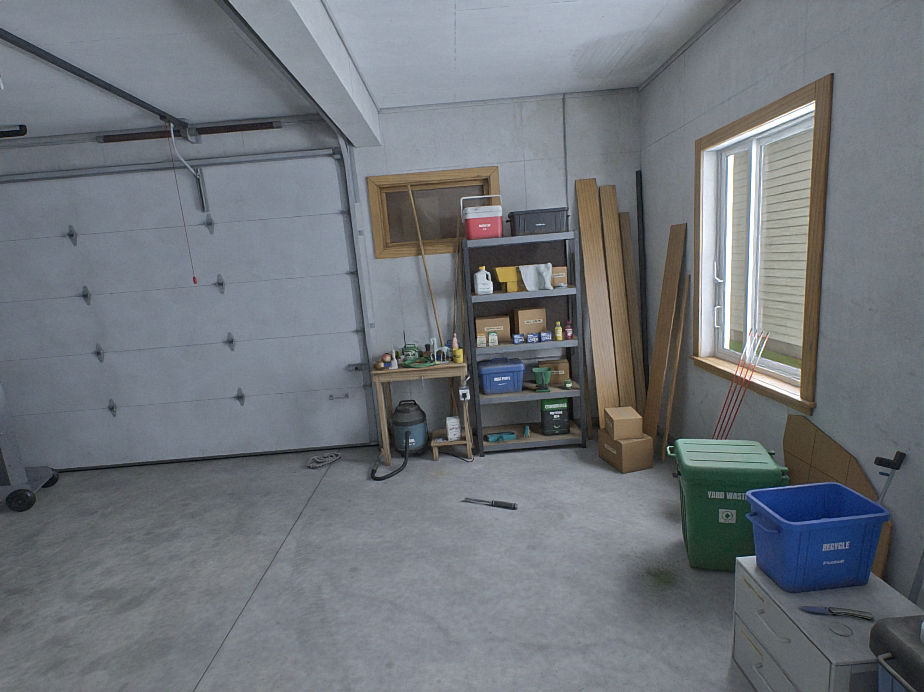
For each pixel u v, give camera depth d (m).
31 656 2.350
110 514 3.763
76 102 3.488
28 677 2.223
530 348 4.083
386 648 2.216
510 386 4.249
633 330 4.341
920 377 1.840
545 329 4.347
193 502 3.848
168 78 3.213
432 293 4.436
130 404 4.595
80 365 4.512
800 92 2.305
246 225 4.303
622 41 3.232
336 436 4.694
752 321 3.114
